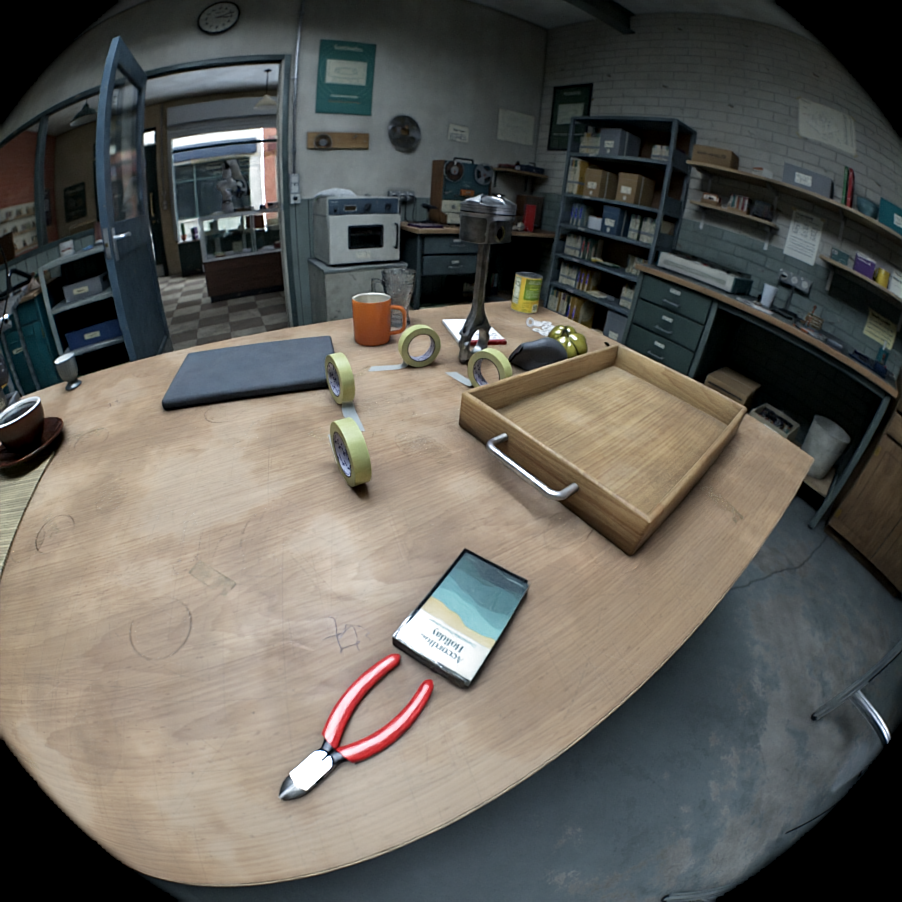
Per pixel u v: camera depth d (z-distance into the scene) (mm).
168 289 4289
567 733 223
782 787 512
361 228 2646
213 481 412
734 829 459
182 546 330
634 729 805
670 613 307
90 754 140
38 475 363
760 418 1736
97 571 282
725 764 658
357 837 155
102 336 1801
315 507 396
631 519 351
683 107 1778
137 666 221
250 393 563
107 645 226
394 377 654
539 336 880
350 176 2457
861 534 1167
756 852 324
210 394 541
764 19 756
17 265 1407
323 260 2417
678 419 591
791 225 1525
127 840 87
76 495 356
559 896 424
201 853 113
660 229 2094
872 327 1259
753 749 669
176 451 449
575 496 404
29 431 368
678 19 1366
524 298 1007
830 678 778
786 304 1711
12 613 203
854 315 1350
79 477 382
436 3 1841
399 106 2298
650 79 1860
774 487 465
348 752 199
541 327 938
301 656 262
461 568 330
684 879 366
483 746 217
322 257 2428
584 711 237
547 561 359
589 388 655
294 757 196
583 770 724
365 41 1870
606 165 2495
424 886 468
